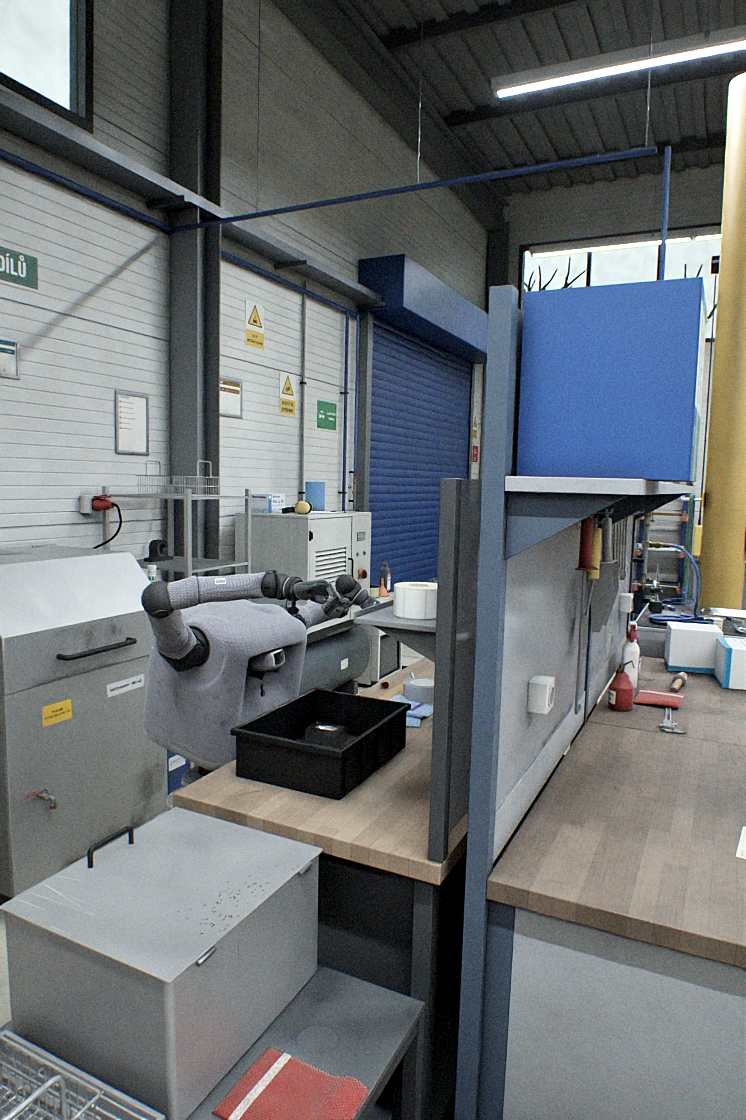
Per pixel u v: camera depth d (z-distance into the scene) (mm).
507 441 1212
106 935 1089
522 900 1268
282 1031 1237
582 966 1251
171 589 1802
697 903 1224
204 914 1152
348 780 1634
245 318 4609
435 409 7442
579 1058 1269
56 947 1100
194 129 3797
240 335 4579
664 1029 1197
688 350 1126
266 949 1220
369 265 5851
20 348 3175
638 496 2060
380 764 1795
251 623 2238
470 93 6534
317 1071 1143
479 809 1289
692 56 3681
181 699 2178
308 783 1630
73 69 3382
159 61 3771
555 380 1222
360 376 6012
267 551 4439
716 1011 1157
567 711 1938
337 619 4701
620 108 6706
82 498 3521
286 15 4705
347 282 5316
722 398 3757
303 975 1344
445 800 1333
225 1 4196
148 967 1020
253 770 1693
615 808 1591
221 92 3925
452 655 1309
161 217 3882
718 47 3592
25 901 1169
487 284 8807
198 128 3786
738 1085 1151
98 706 2804
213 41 3914
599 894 1249
